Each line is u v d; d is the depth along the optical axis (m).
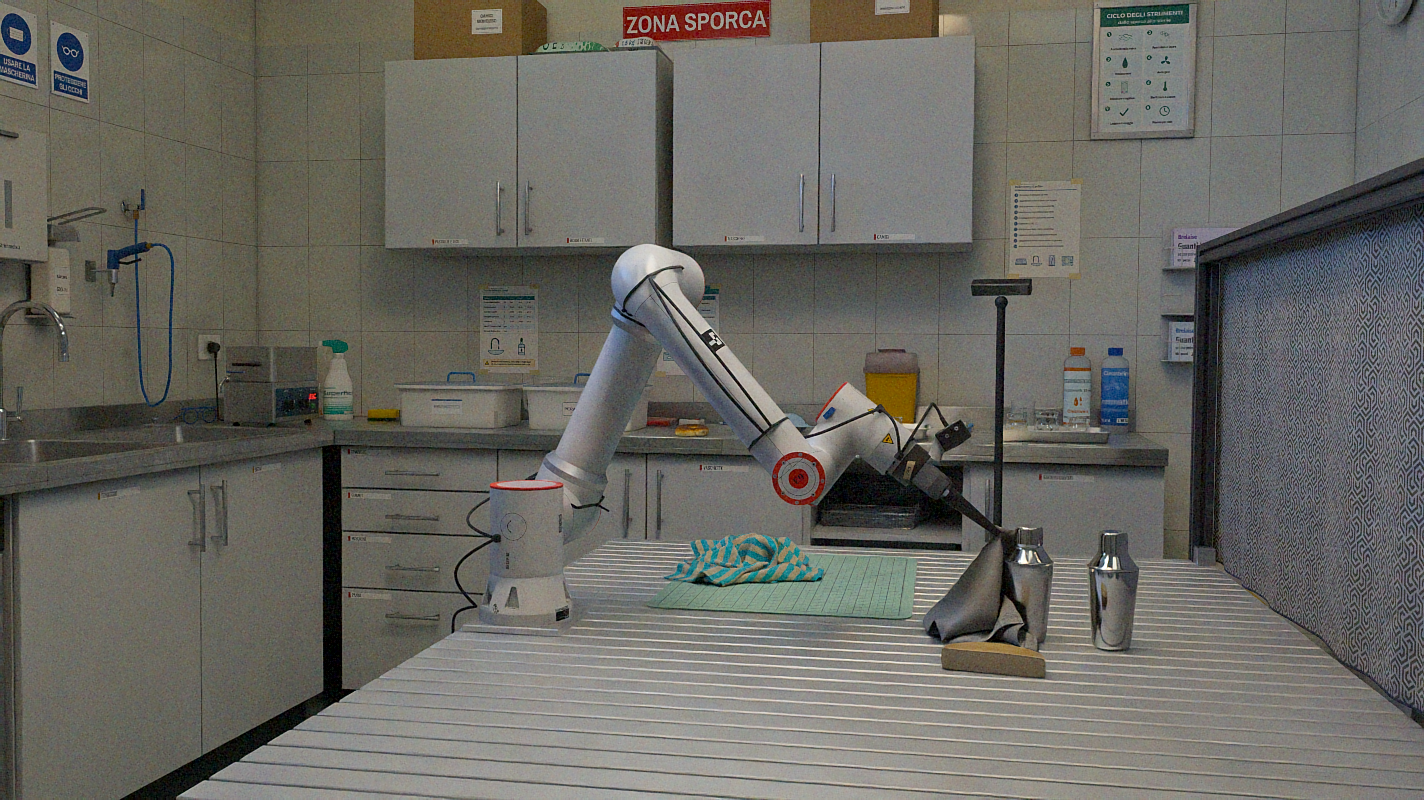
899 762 1.323
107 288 3.650
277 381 3.740
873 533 3.420
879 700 1.554
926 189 3.605
